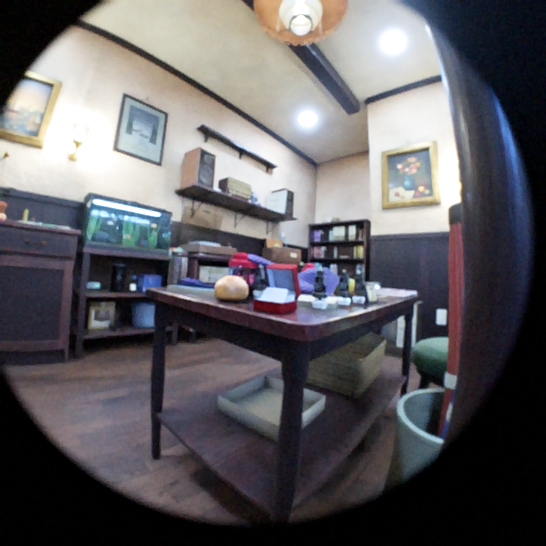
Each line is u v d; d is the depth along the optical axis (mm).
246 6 1673
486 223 96
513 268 84
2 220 1109
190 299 574
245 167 3113
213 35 1961
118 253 1630
